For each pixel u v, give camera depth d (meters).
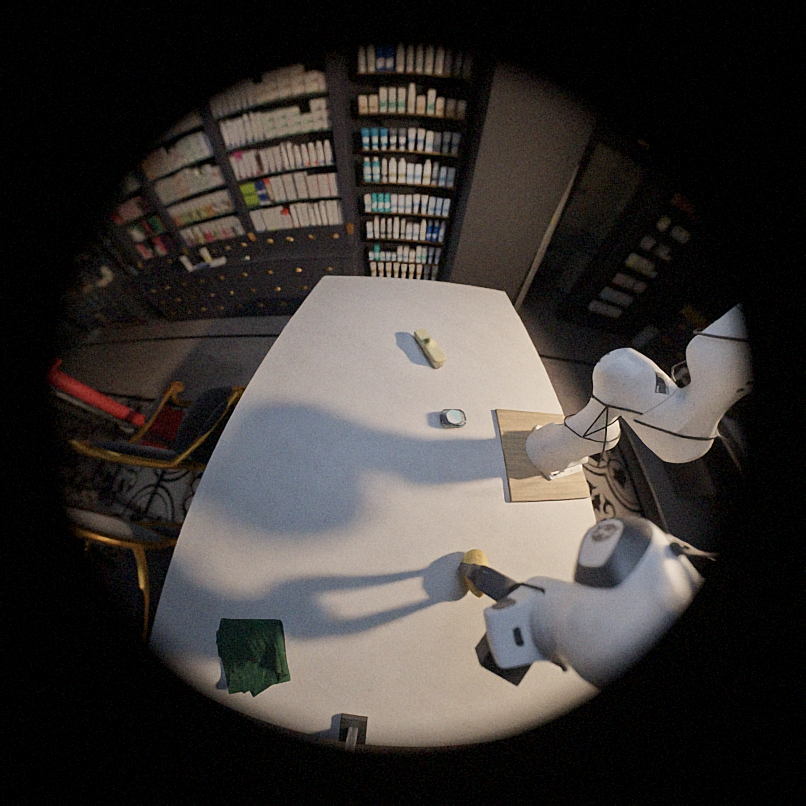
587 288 2.030
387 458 0.524
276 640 0.259
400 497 0.469
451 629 0.308
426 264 1.894
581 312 2.367
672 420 0.193
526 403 0.643
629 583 0.093
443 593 0.351
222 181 1.109
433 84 0.744
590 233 2.524
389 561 0.387
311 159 1.082
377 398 0.631
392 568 0.379
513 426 0.578
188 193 1.116
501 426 0.577
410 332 0.826
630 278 1.612
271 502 0.440
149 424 0.734
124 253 1.501
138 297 1.945
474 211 1.161
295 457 0.511
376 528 0.426
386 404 0.620
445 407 0.622
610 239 1.556
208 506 0.412
